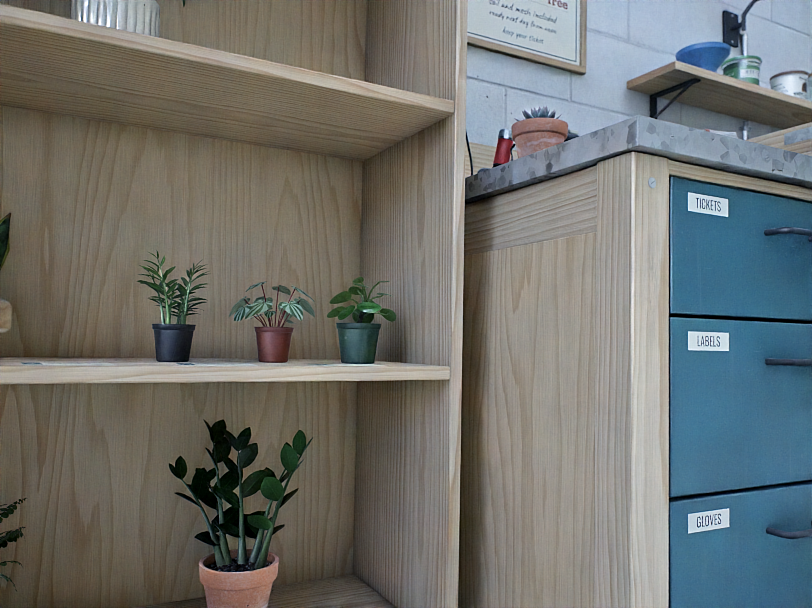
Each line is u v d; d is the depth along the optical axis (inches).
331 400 55.86
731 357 39.52
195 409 50.79
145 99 43.78
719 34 80.94
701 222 38.73
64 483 46.57
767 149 40.38
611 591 36.32
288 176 54.83
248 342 52.83
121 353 48.55
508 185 45.21
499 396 45.88
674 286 37.52
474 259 49.22
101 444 47.73
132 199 49.26
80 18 40.08
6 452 45.04
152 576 48.98
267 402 53.36
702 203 38.81
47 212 46.68
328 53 56.84
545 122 47.55
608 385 37.14
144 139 49.79
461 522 49.24
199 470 47.05
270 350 44.32
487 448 46.83
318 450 55.18
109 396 48.08
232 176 52.71
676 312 37.54
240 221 52.88
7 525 44.92
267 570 43.23
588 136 38.76
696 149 37.47
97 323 47.89
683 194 38.12
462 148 45.38
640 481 35.69
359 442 56.20
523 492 43.24
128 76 39.95
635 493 35.49
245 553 45.49
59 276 46.88
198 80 40.35
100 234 48.18
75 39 35.10
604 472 37.13
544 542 41.29
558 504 40.34
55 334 46.64
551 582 40.59
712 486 38.37
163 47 36.71
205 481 46.74
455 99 45.34
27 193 46.15
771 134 59.55
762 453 40.51
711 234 39.09
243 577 42.24
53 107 45.69
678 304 37.61
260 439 53.00
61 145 47.23
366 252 56.59
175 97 43.30
